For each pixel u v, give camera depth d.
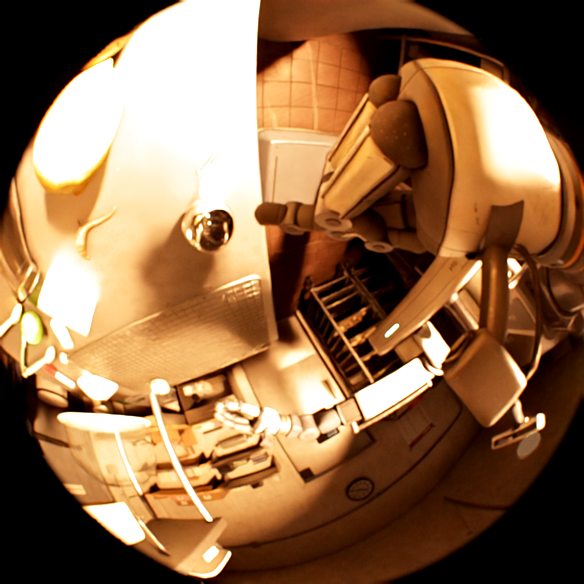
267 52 0.396
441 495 0.789
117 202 0.106
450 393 1.878
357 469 1.428
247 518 0.959
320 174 0.897
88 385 0.201
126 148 0.079
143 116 0.068
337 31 0.197
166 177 0.123
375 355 2.196
